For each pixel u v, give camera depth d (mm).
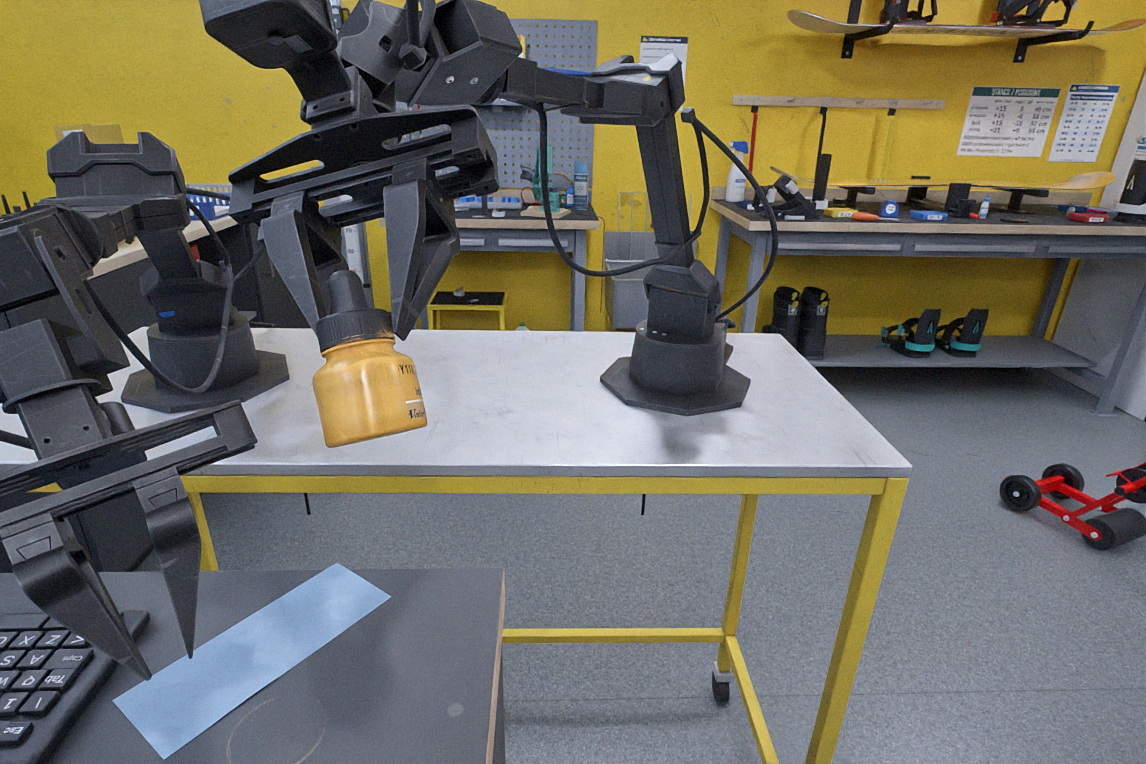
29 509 289
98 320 334
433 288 340
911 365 2996
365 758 417
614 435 774
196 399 823
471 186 355
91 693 449
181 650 496
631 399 850
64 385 303
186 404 809
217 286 826
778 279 3254
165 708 448
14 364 303
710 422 812
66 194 544
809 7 2765
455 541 2010
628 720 1432
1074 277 3291
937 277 3284
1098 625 1731
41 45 2708
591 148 2949
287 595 553
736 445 757
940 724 1439
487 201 2656
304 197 346
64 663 459
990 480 2413
